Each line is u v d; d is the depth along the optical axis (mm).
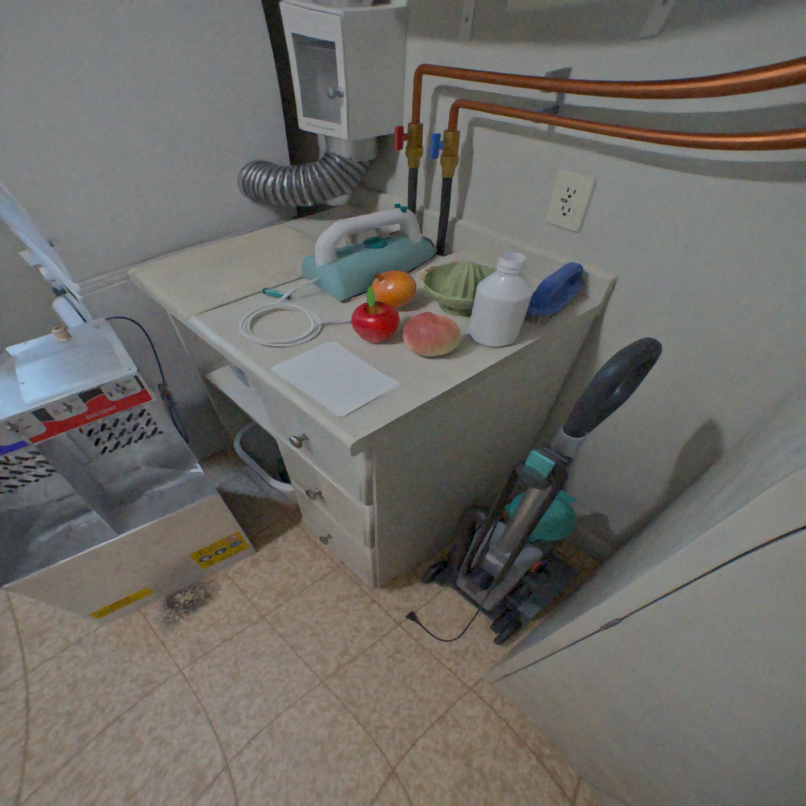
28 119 778
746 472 418
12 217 1072
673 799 696
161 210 986
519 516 772
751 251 638
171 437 1157
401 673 1142
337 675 1138
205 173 991
